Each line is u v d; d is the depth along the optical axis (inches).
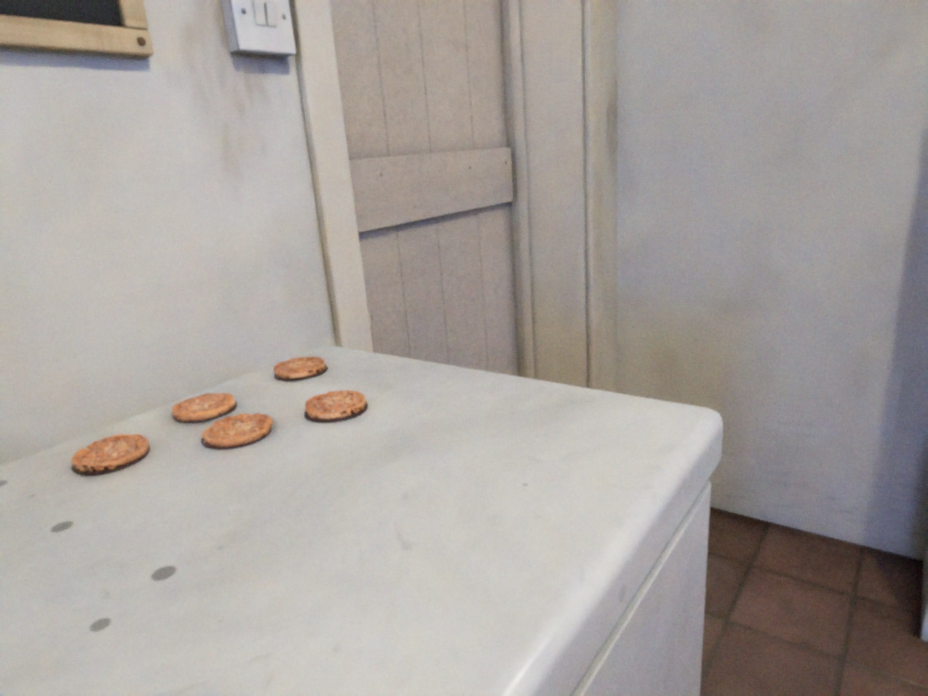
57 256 25.43
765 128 59.96
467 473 18.08
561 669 12.11
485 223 64.86
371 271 52.18
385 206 51.36
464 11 57.95
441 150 57.66
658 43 63.20
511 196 66.67
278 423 22.55
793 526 69.63
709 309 68.00
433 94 55.81
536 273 69.10
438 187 56.59
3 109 23.37
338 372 27.43
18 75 23.62
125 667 11.92
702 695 49.78
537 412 21.82
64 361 26.12
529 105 63.83
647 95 65.25
